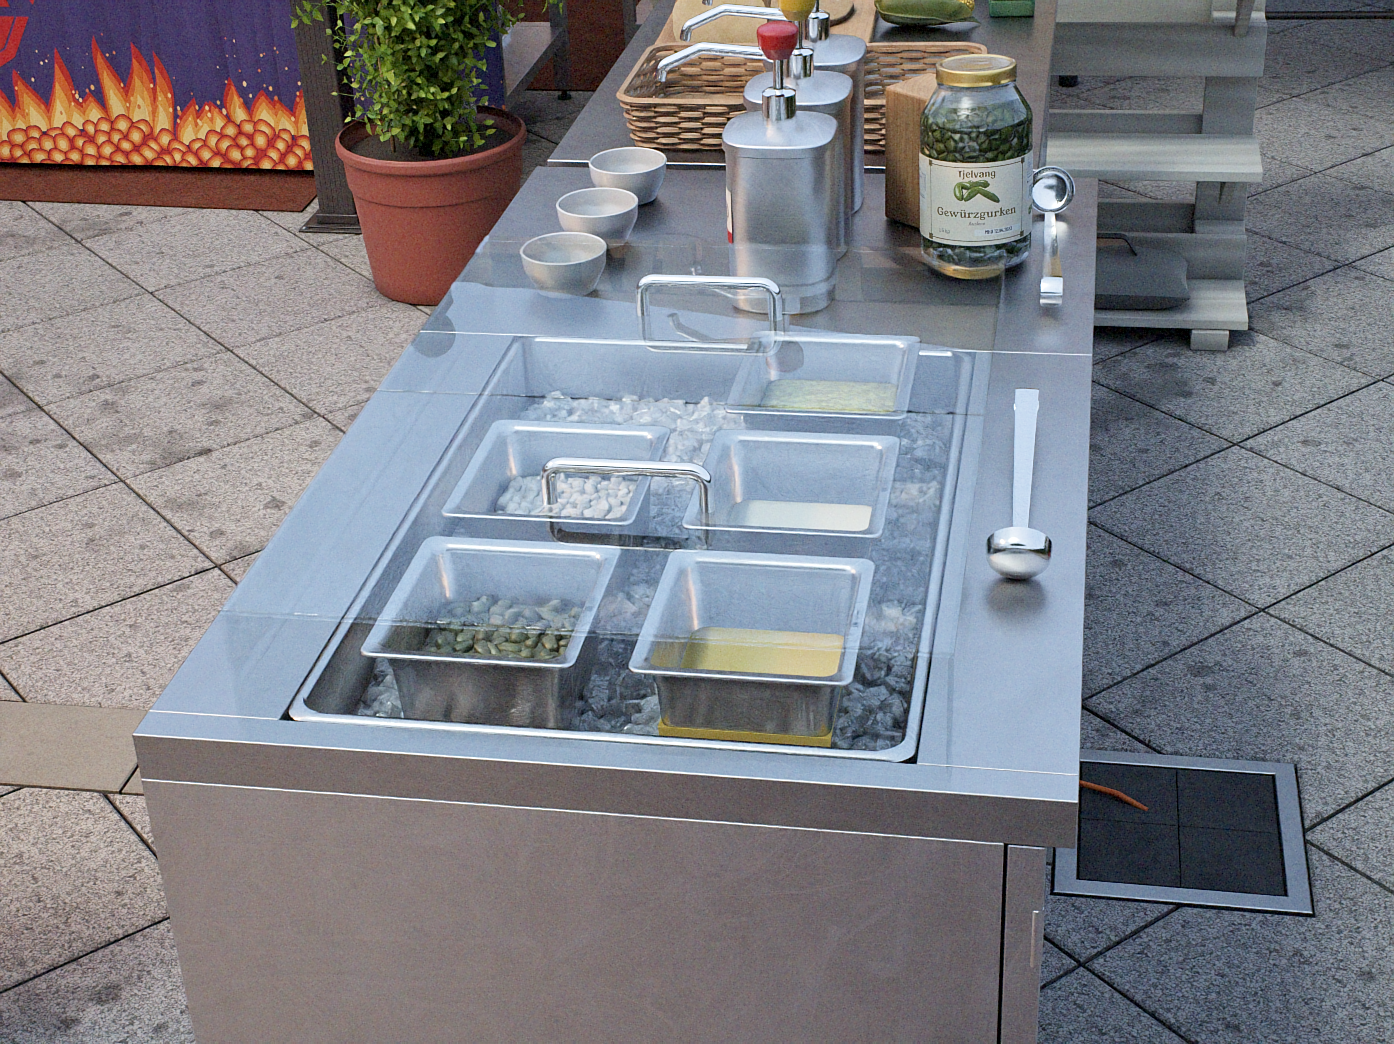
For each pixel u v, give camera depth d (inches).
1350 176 190.99
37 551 139.62
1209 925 102.17
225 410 157.57
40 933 105.22
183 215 194.55
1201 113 164.82
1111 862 106.66
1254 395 152.65
